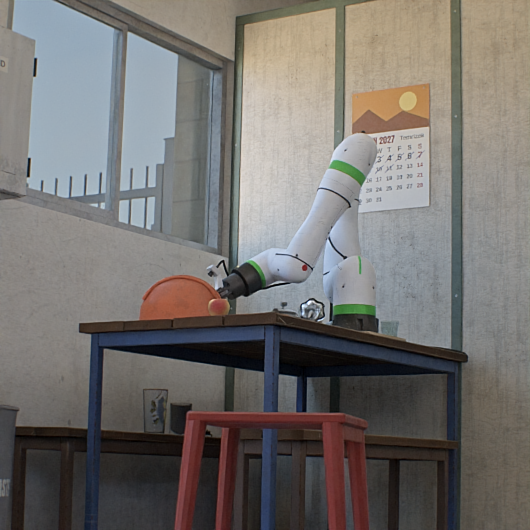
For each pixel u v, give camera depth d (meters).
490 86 4.648
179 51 5.035
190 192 6.656
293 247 4.116
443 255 4.651
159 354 4.066
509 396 4.442
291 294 4.960
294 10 5.135
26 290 4.134
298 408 4.773
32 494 4.091
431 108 4.761
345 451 3.741
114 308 4.508
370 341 3.906
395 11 4.900
